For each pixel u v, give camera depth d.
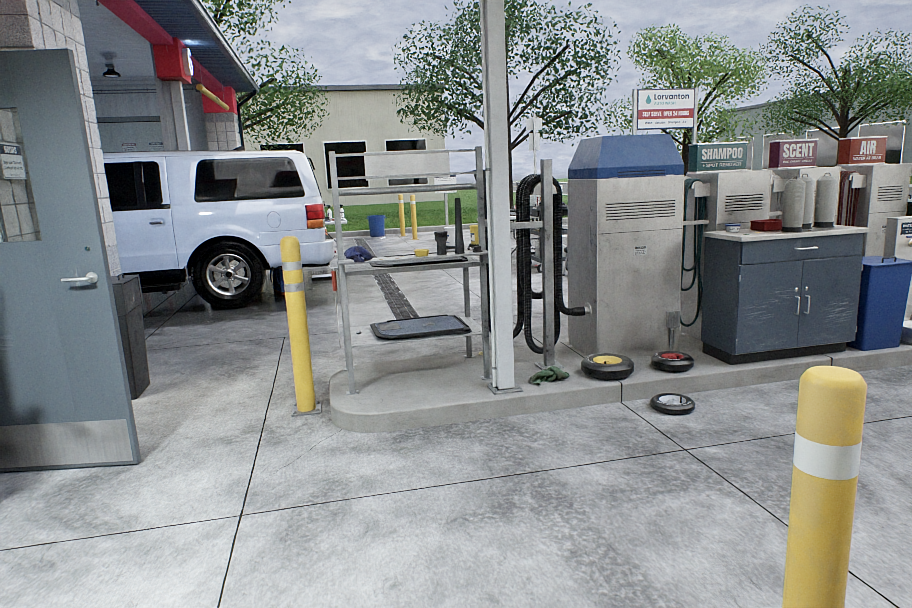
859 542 2.301
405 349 5.150
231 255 7.024
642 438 3.262
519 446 3.234
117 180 6.609
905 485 2.682
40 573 2.341
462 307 6.673
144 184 6.677
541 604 2.050
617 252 4.067
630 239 4.069
